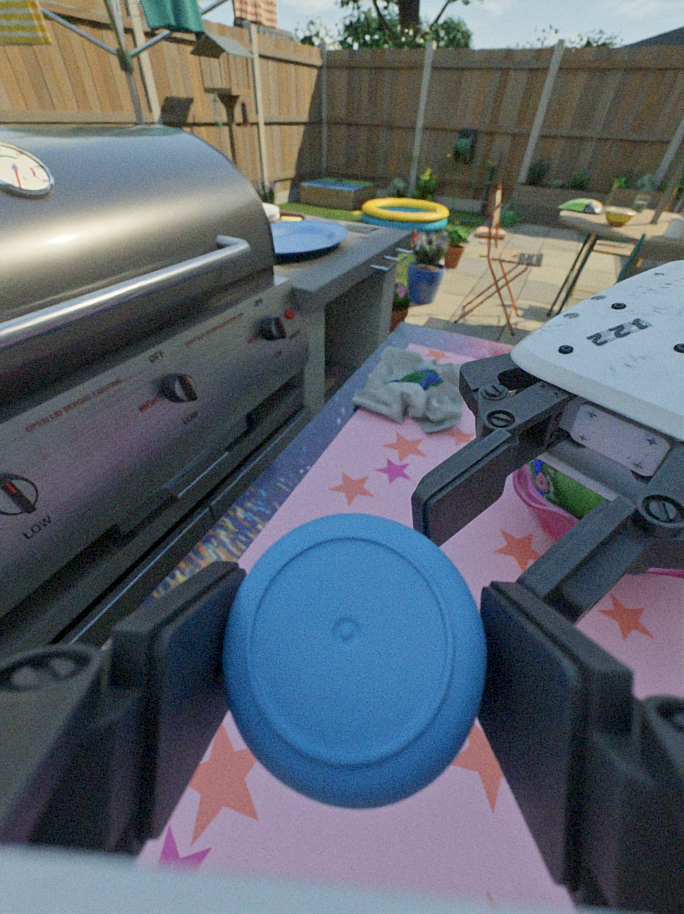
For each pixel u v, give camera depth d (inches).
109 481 19.13
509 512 20.68
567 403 5.84
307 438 24.87
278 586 2.96
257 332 27.13
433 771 2.35
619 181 201.22
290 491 21.38
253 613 2.85
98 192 18.82
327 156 264.59
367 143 249.71
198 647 2.53
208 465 25.52
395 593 2.82
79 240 17.57
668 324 5.37
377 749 2.37
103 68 136.85
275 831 11.30
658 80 183.23
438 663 2.56
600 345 5.44
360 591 2.86
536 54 195.33
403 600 2.79
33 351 16.55
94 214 18.34
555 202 211.58
